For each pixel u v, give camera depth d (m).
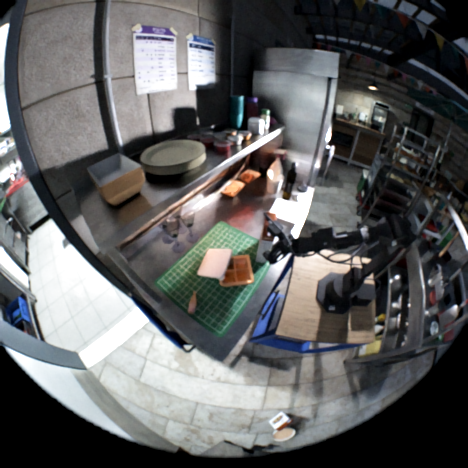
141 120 0.578
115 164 0.428
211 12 0.577
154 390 0.424
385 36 2.194
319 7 1.134
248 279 0.588
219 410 0.332
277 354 0.764
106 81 0.381
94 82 0.365
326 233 0.411
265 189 1.145
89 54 0.297
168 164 0.437
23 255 0.866
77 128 0.375
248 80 1.107
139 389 0.391
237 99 0.793
